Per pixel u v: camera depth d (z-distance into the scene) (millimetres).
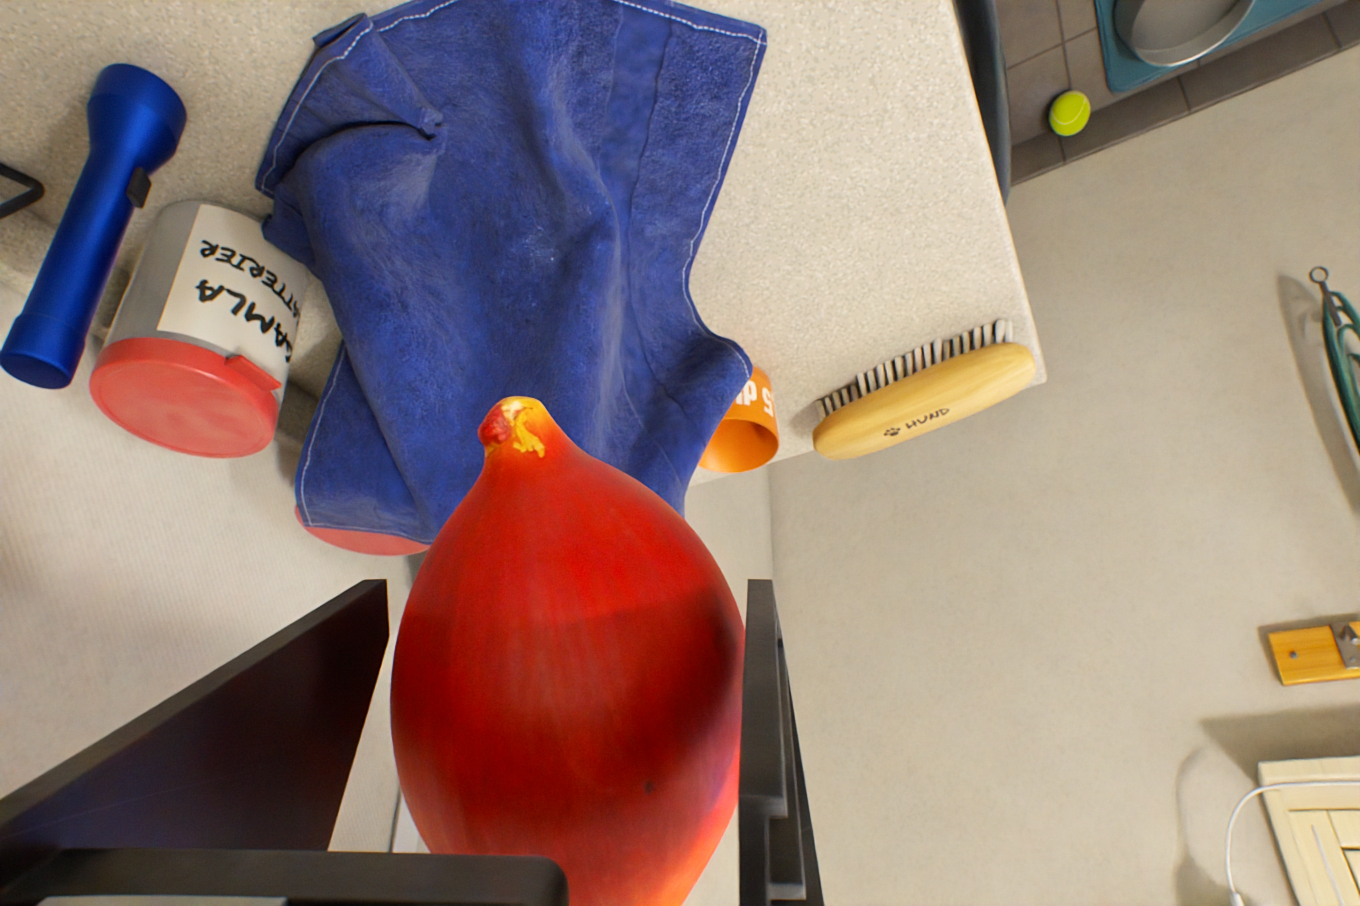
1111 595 1245
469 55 424
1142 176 1481
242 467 619
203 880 81
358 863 83
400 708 144
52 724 483
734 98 442
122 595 529
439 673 137
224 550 594
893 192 498
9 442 494
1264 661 1124
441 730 135
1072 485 1333
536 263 473
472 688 134
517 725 132
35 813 85
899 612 1390
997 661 1287
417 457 461
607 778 132
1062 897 1133
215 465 601
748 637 123
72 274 390
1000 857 1186
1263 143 1397
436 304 469
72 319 385
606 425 481
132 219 521
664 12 405
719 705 144
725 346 505
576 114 448
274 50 429
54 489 508
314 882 80
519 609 136
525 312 473
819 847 1311
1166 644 1186
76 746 491
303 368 640
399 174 445
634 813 135
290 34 422
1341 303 1196
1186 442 1276
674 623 141
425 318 462
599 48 420
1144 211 1453
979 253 539
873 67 433
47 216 521
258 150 478
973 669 1299
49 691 485
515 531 144
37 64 439
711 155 471
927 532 1420
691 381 497
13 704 470
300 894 79
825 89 443
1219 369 1293
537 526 144
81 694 498
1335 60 1395
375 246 454
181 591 561
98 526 525
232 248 498
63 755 485
